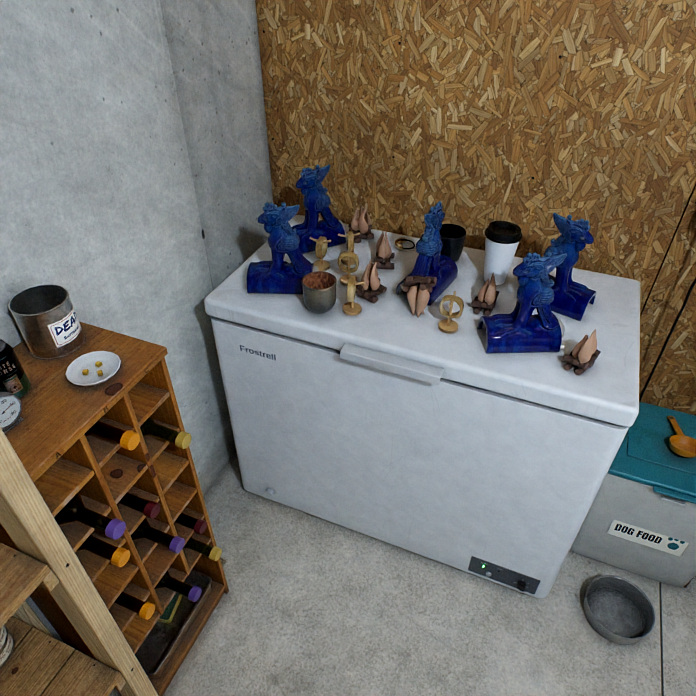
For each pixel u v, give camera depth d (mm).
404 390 1335
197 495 1369
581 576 1735
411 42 1432
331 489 1716
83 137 1109
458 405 1296
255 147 1712
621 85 1311
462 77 1435
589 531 1697
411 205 1707
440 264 1433
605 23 1253
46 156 1042
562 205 1530
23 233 1038
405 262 1558
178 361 1613
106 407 956
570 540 1434
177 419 1191
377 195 1732
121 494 1075
